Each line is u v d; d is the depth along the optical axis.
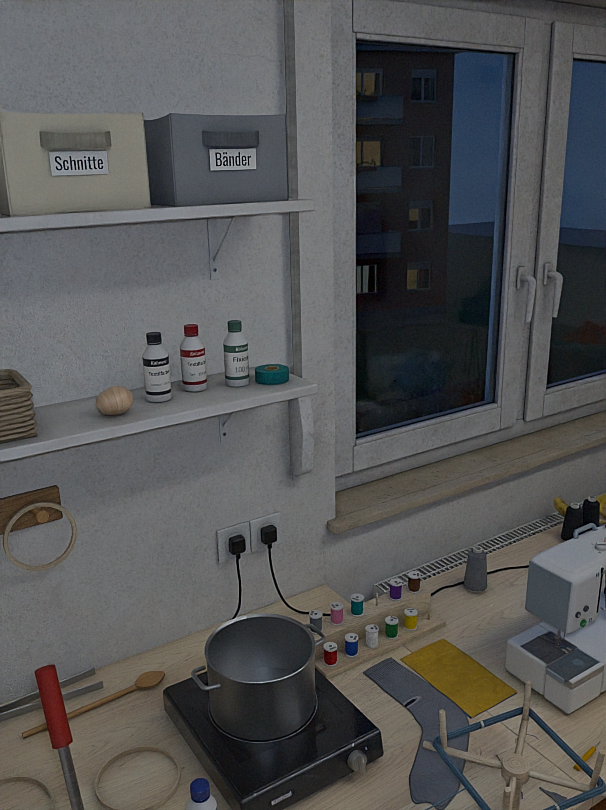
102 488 1.504
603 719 1.415
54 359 1.383
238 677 1.453
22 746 1.381
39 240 1.313
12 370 1.298
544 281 2.217
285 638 1.449
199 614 1.719
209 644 1.369
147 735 1.404
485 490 2.169
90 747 1.377
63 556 1.456
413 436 2.093
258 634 1.458
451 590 1.857
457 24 1.810
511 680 1.530
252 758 1.260
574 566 1.402
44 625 1.511
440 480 2.073
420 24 1.752
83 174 1.147
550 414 2.412
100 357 1.430
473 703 1.466
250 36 1.427
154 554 1.611
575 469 2.392
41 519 1.370
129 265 1.415
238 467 1.672
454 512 2.119
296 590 1.865
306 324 1.673
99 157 1.153
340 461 1.969
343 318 1.852
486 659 1.597
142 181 1.204
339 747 1.280
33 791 1.280
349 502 1.953
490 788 1.266
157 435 1.541
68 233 1.337
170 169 1.238
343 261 1.808
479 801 1.089
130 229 1.398
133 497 1.547
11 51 1.211
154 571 1.622
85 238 1.356
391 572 2.039
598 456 2.445
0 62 1.206
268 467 1.718
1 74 1.212
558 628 1.417
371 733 1.316
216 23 1.384
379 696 1.494
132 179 1.194
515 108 1.996
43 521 1.372
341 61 1.663
